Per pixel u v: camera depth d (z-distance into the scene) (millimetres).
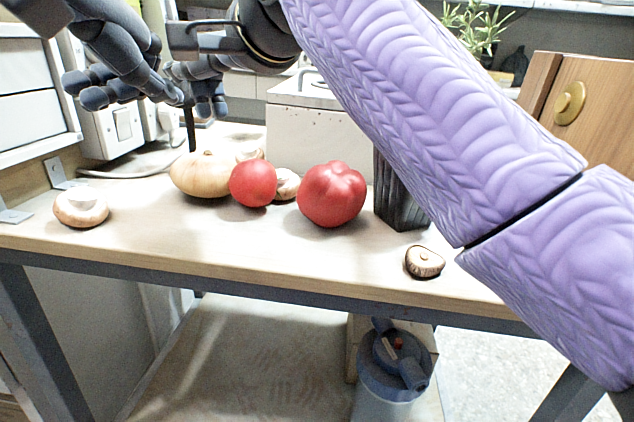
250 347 870
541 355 1173
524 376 1091
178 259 324
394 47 153
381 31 157
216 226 379
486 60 1583
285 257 339
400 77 151
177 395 742
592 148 318
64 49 396
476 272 148
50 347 476
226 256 332
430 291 312
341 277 318
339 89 182
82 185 433
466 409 974
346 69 169
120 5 217
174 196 434
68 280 593
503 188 131
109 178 465
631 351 107
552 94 394
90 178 459
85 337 653
